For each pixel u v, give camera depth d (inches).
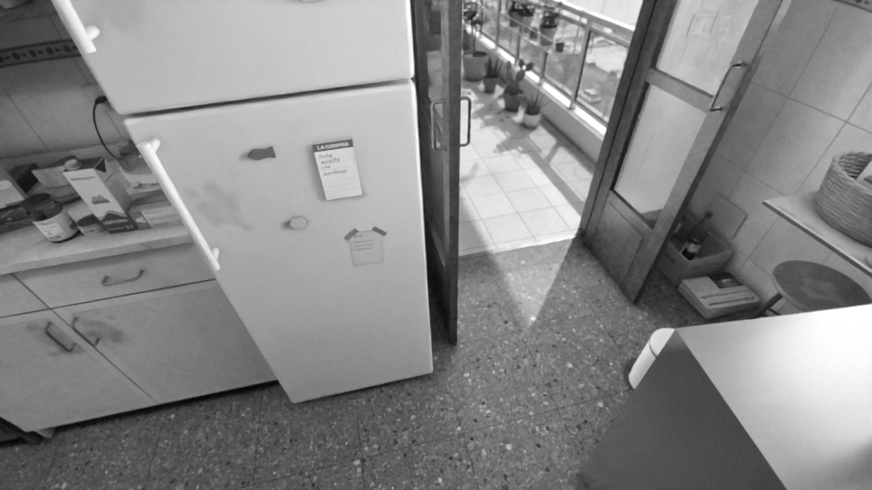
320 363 55.45
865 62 51.42
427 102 53.07
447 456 56.09
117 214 39.03
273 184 35.39
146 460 56.95
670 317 72.79
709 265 76.91
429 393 63.49
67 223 39.15
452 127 41.76
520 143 126.11
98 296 43.29
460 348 69.67
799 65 59.70
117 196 38.35
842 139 56.00
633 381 61.99
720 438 26.74
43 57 44.73
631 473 39.27
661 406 33.19
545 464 54.75
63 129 50.27
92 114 49.92
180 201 32.15
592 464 48.69
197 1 25.36
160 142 30.68
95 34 24.67
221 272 40.67
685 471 30.80
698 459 29.16
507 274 82.81
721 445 26.71
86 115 49.83
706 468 28.39
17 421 54.35
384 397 63.25
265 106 30.78
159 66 27.27
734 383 26.85
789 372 27.28
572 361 66.80
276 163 34.12
